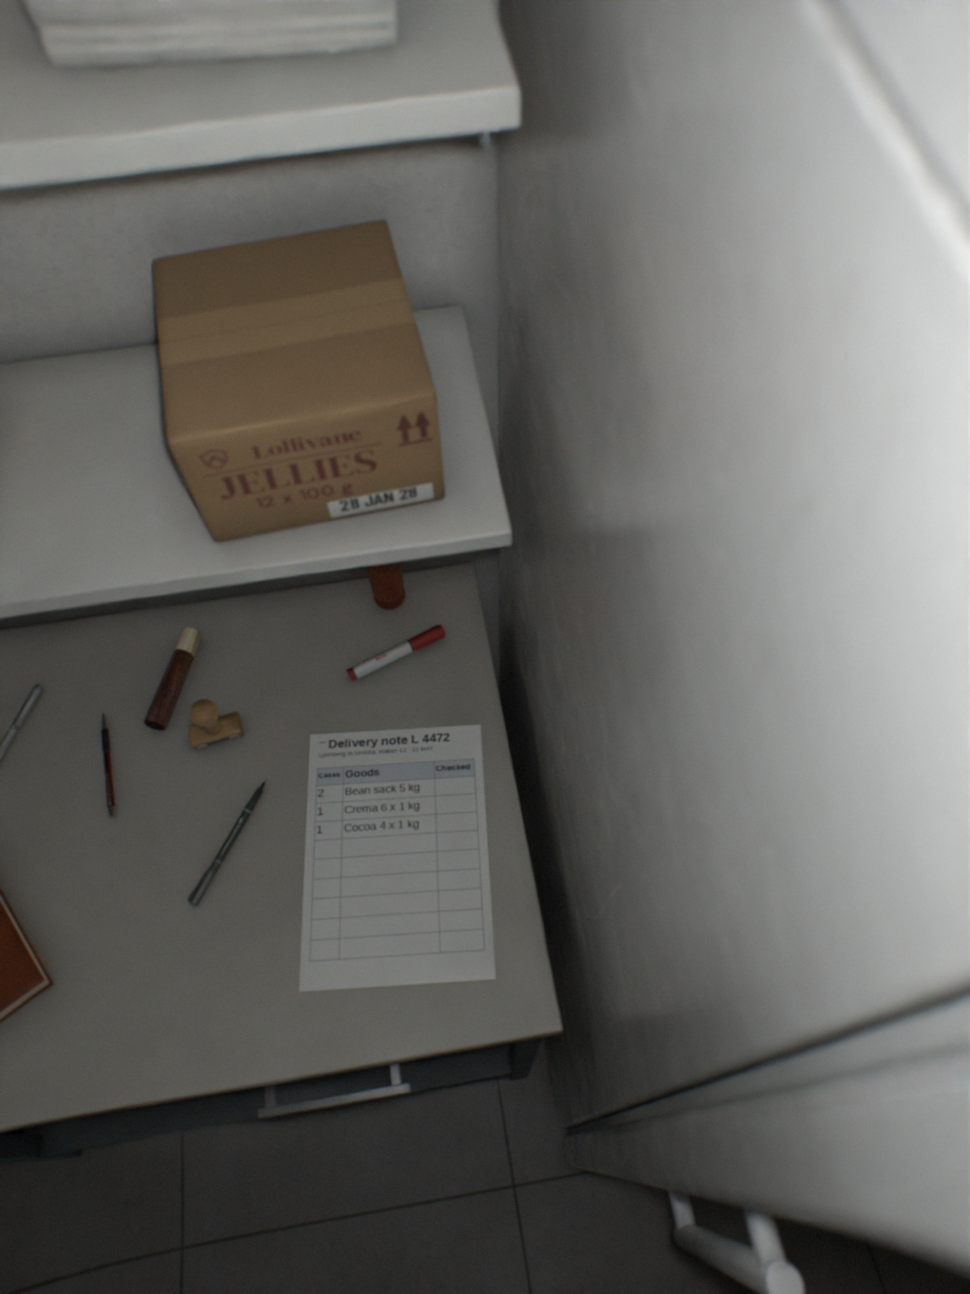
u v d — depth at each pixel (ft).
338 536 2.403
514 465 2.924
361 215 2.529
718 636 1.162
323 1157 5.522
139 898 3.357
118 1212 5.399
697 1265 5.225
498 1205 5.385
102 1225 5.371
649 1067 2.132
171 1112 5.147
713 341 1.029
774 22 0.773
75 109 1.389
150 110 1.386
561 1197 5.399
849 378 0.740
